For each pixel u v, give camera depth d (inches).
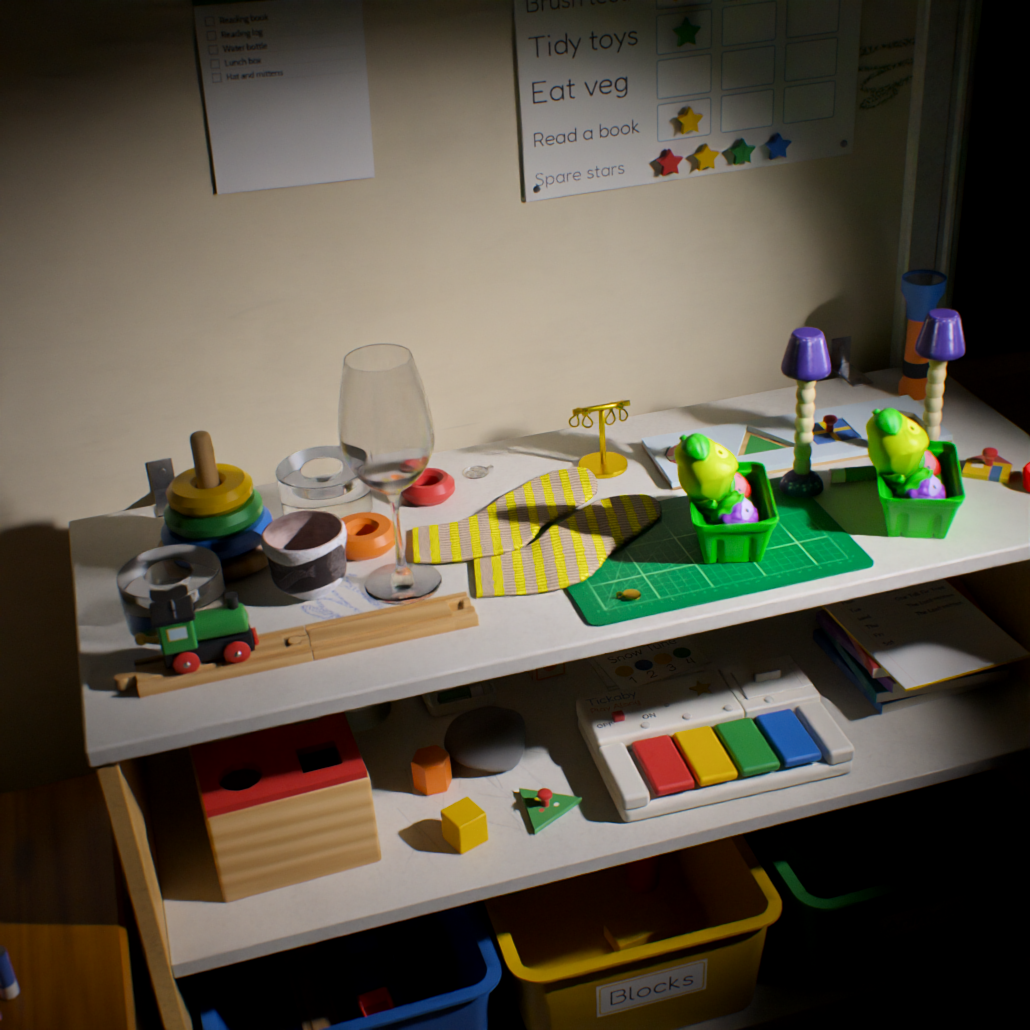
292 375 59.24
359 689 47.65
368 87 54.54
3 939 49.72
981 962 64.77
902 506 52.55
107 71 51.67
